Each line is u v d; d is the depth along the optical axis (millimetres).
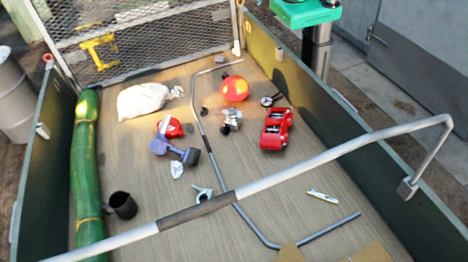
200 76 1754
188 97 1614
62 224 1041
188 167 1252
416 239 825
